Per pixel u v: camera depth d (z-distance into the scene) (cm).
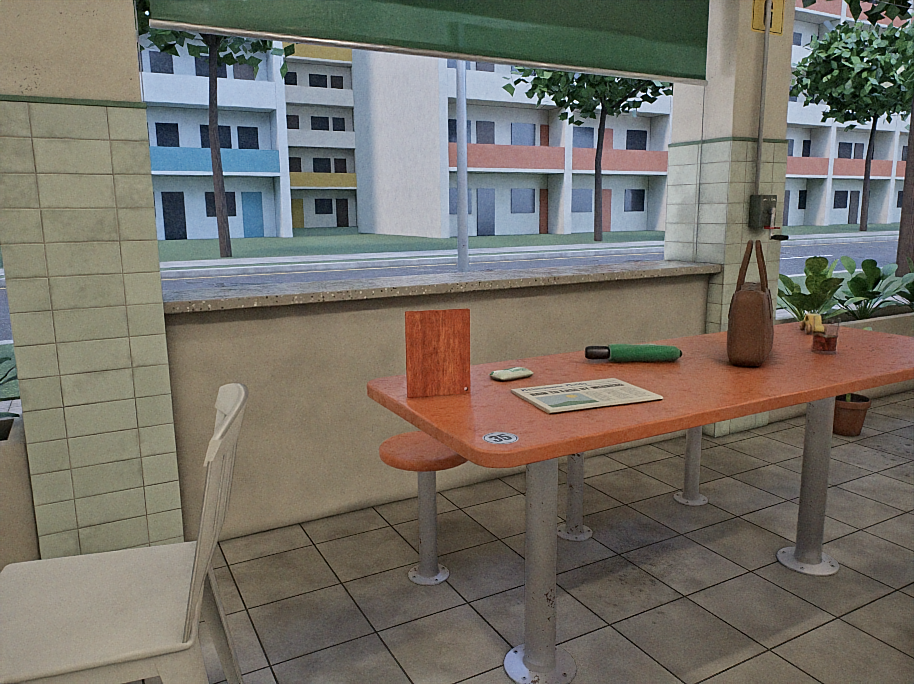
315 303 253.9
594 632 194.4
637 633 193.8
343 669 180.0
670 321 342.5
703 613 202.9
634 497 284.8
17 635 123.1
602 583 219.8
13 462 208.1
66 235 204.2
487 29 274.8
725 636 192.0
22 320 202.2
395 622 200.2
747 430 368.3
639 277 317.6
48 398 208.4
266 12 234.3
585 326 316.9
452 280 279.5
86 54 200.4
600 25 300.4
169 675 120.9
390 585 220.0
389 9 254.5
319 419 261.5
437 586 219.1
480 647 188.4
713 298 349.2
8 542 210.7
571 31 293.7
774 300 363.1
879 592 212.9
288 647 189.3
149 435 223.9
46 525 213.4
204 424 241.3
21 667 114.4
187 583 139.8
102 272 210.3
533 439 131.0
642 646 188.0
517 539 249.7
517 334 299.4
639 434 139.8
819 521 225.3
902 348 210.1
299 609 207.3
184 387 236.2
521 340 300.9
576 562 233.0
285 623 200.3
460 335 161.5
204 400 240.1
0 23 189.8
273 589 218.5
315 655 185.8
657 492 289.5
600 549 241.7
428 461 204.4
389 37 256.1
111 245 210.3
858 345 215.3
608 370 185.9
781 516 265.8
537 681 173.3
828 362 192.5
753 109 335.2
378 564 233.2
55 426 210.5
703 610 204.5
